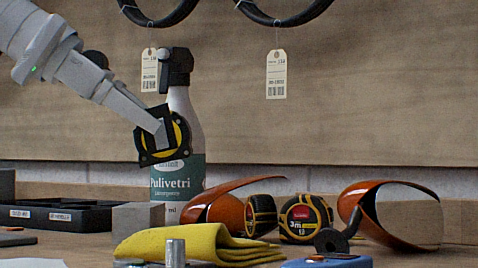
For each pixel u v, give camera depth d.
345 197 1.074
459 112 1.223
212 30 1.507
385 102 1.296
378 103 1.303
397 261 1.040
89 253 1.116
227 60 1.486
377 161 1.303
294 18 1.329
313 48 1.377
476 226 1.199
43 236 1.326
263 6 1.439
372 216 1.182
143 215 1.211
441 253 1.118
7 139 1.861
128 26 1.636
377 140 1.304
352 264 0.865
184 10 1.488
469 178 1.230
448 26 1.235
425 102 1.256
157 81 1.588
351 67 1.333
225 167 1.507
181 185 1.389
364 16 1.320
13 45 1.114
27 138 1.819
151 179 1.414
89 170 1.727
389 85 1.292
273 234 1.357
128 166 1.655
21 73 1.071
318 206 1.203
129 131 1.631
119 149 1.647
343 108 1.341
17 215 1.468
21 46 1.110
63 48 1.112
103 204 1.634
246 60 1.460
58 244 1.218
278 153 1.417
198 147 1.405
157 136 1.116
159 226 1.274
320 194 1.358
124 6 1.557
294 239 1.212
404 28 1.278
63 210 1.396
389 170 1.309
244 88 1.462
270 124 1.428
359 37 1.325
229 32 1.484
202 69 1.521
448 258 1.068
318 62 1.371
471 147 1.212
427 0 1.256
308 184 1.401
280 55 1.339
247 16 1.387
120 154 1.645
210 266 0.889
